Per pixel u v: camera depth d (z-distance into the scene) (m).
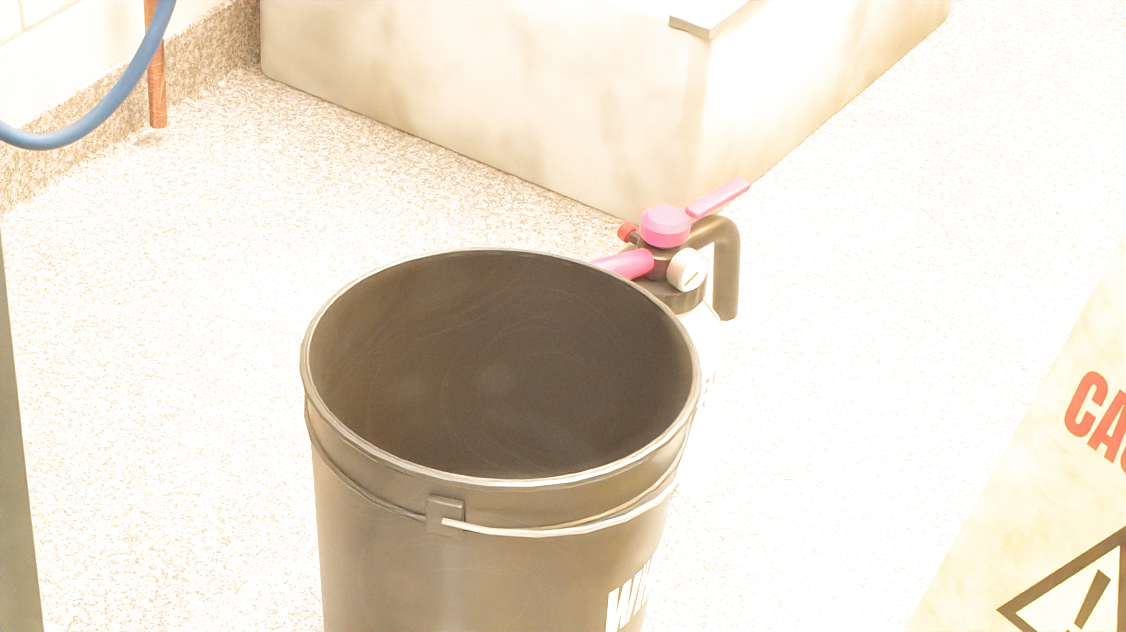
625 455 1.901
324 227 2.516
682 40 2.332
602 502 1.669
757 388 2.299
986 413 2.269
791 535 2.132
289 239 2.499
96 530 2.142
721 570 2.097
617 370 1.867
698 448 1.726
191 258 2.473
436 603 1.738
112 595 2.075
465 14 2.500
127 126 2.644
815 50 2.556
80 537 2.134
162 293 2.425
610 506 1.678
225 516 2.156
